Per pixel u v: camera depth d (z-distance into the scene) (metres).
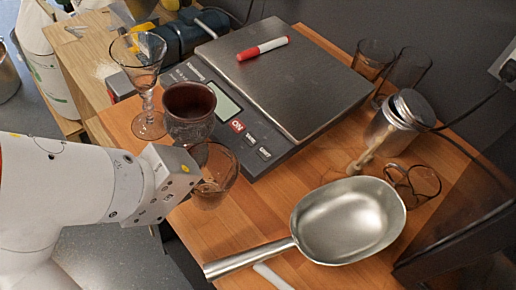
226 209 0.494
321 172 0.550
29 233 0.232
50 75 1.261
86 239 1.307
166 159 0.343
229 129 0.545
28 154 0.224
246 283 0.427
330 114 0.549
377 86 0.705
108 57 0.967
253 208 0.498
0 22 2.225
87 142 1.614
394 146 0.549
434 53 0.602
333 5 0.744
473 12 0.505
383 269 0.449
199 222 0.477
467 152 0.593
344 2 0.716
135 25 0.948
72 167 0.250
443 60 0.593
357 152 0.583
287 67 0.620
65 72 1.207
